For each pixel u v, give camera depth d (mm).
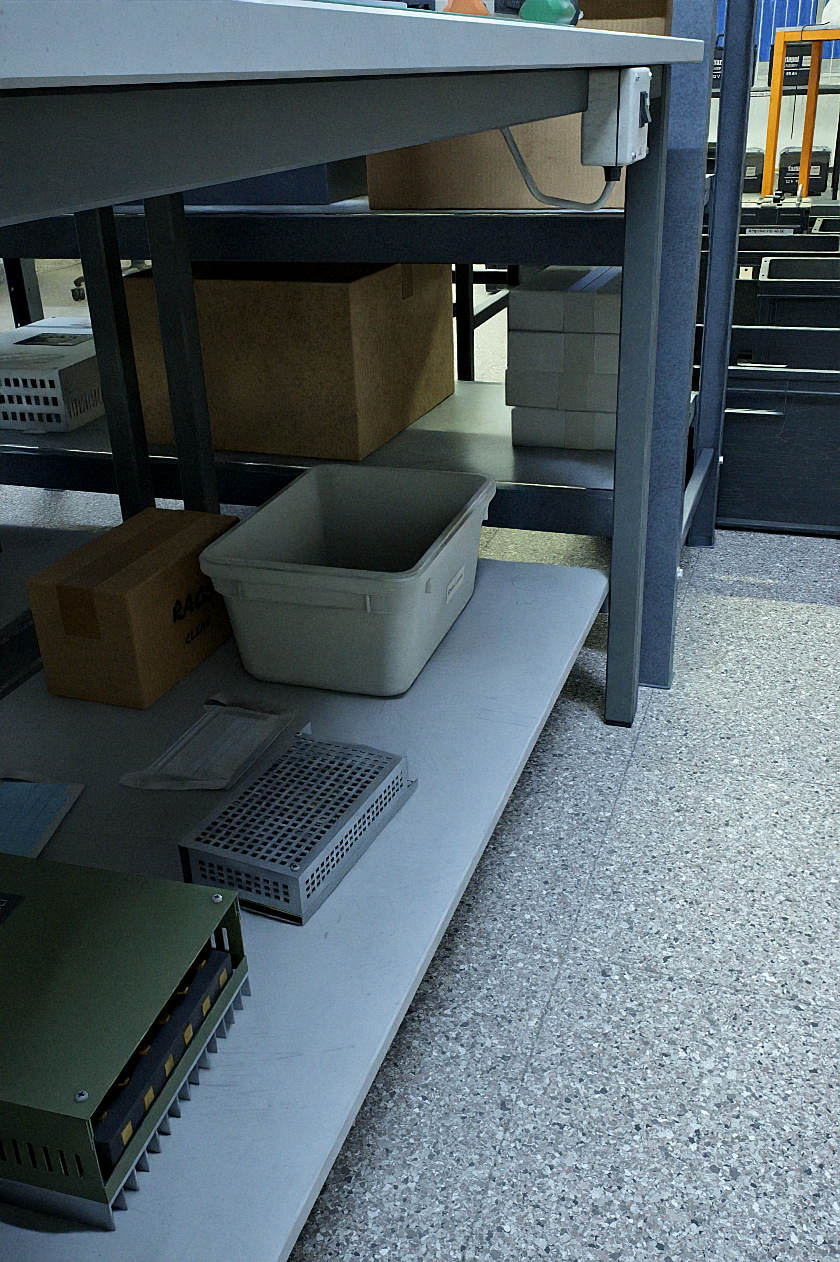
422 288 1926
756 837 1361
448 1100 1029
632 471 1434
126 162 341
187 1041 755
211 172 387
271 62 348
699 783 1468
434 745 1156
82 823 1056
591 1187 944
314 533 1468
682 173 1389
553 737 1582
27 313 2505
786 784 1458
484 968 1179
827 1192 932
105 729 1209
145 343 1832
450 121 609
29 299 2446
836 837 1356
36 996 723
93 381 2045
